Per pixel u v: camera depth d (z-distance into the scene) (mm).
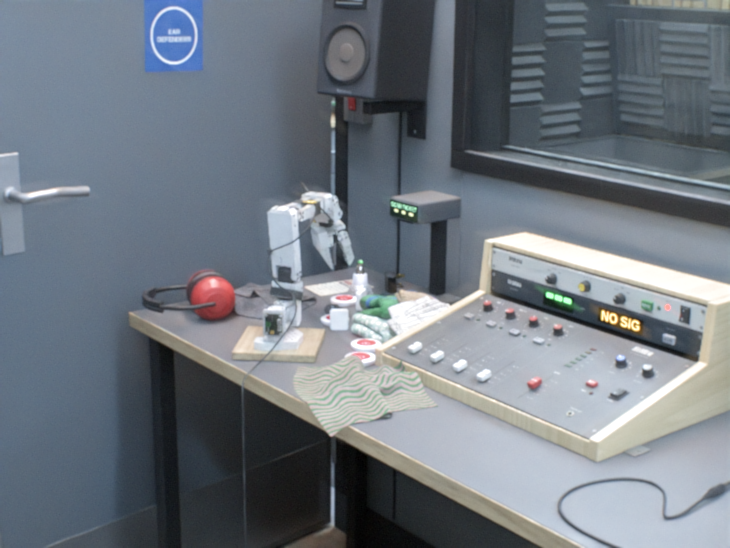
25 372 2349
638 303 1971
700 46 5261
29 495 2413
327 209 2269
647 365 1870
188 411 2673
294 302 2213
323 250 2350
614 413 1789
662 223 2091
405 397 1975
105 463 2535
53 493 2454
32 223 2293
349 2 2369
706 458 1747
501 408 1880
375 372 2088
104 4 2311
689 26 5264
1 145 2214
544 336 2053
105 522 2567
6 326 2298
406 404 1943
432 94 2528
